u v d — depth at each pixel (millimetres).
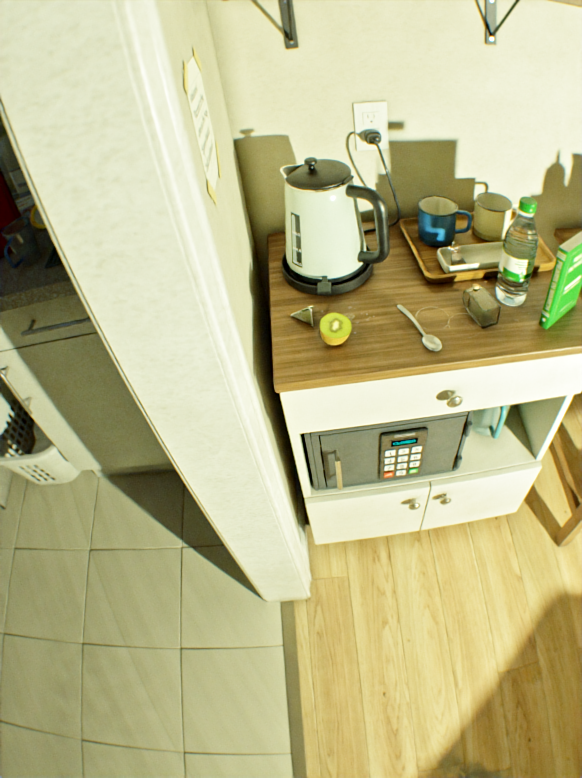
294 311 925
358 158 989
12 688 1172
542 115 893
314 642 1260
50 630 1315
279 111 895
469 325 856
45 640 1291
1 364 1120
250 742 1078
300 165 872
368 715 1102
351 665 1204
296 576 1167
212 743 1079
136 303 489
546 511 1411
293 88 857
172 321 512
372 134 919
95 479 1678
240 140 939
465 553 1372
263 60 805
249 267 984
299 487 1481
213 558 1456
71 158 357
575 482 1454
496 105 884
